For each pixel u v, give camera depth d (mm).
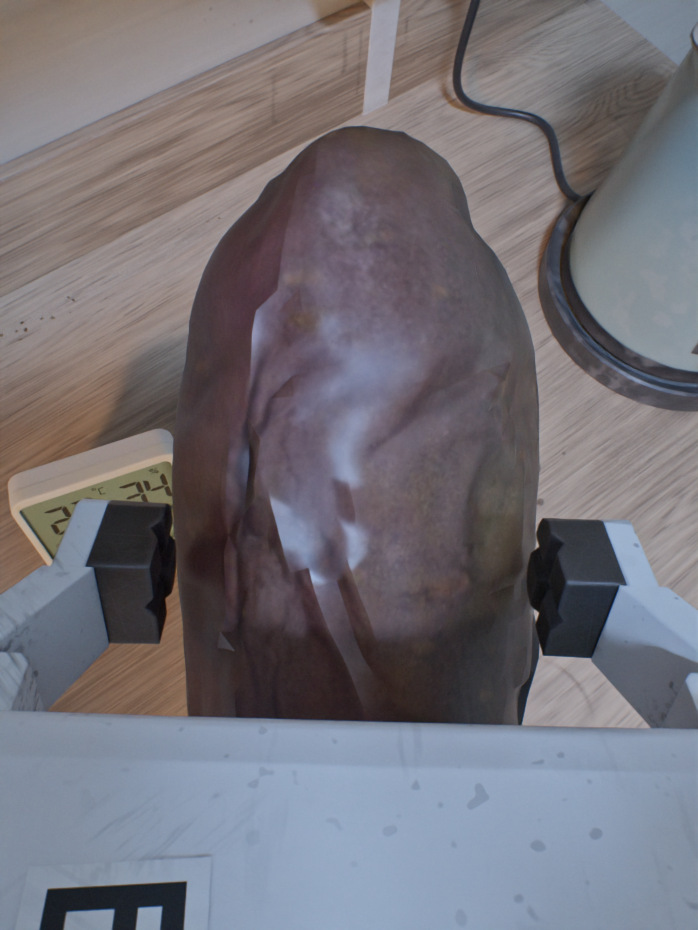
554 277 530
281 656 120
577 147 607
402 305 118
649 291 456
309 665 119
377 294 117
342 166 122
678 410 514
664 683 116
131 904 70
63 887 71
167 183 533
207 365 134
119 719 87
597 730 89
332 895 72
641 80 642
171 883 72
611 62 649
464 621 126
